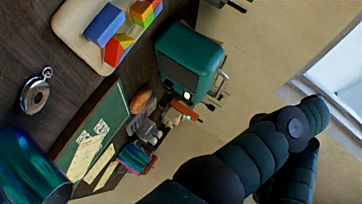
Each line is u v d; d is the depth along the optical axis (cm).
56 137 37.6
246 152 6.7
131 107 64.1
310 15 44.2
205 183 5.8
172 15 53.4
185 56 48.0
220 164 6.3
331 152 88.1
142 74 60.1
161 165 179.9
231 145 7.0
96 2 24.7
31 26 19.8
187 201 5.5
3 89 20.4
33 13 19.0
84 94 39.2
